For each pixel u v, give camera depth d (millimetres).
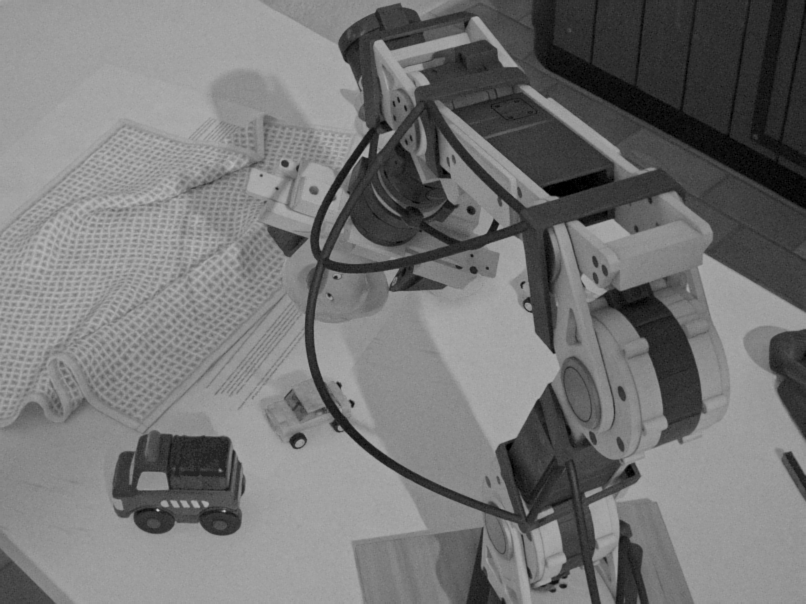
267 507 1275
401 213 1089
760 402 1358
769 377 1380
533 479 976
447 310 1447
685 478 1295
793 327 1427
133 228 1530
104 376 1368
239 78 1722
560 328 865
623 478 1022
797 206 2715
